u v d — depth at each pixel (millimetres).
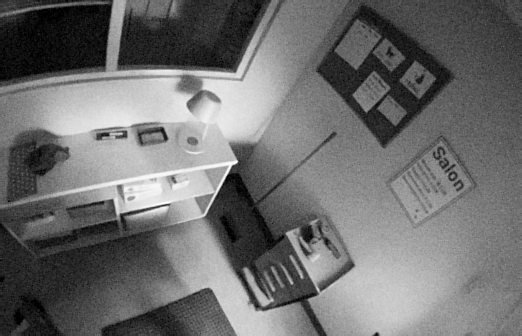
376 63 1127
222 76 1362
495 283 736
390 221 1264
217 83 1349
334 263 1422
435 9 757
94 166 1042
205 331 1570
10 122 741
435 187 1006
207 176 1819
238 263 2036
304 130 1688
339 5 1150
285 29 1194
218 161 1421
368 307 1450
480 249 821
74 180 951
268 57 1342
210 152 1434
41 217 1106
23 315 830
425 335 1079
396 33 974
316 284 1279
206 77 1291
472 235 859
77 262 1423
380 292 1362
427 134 1003
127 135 1213
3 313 875
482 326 766
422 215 1086
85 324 1207
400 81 1039
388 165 1224
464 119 823
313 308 1923
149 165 1197
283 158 1921
